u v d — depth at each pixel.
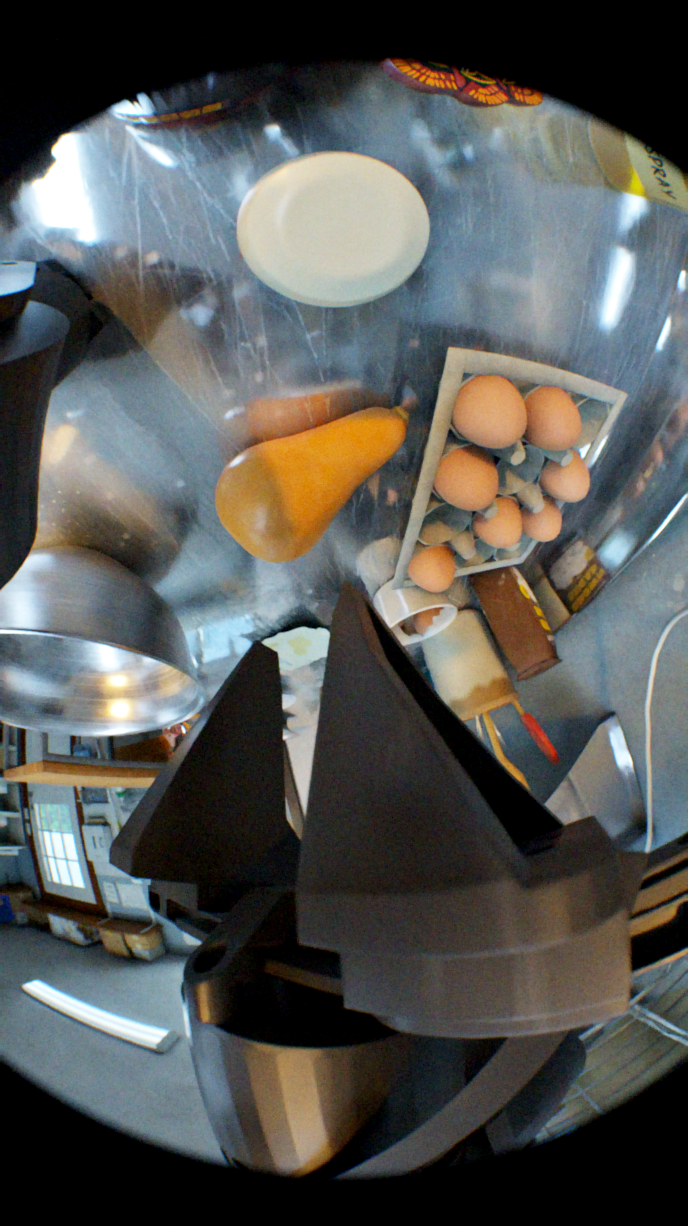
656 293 0.067
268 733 0.094
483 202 0.051
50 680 0.228
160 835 0.056
